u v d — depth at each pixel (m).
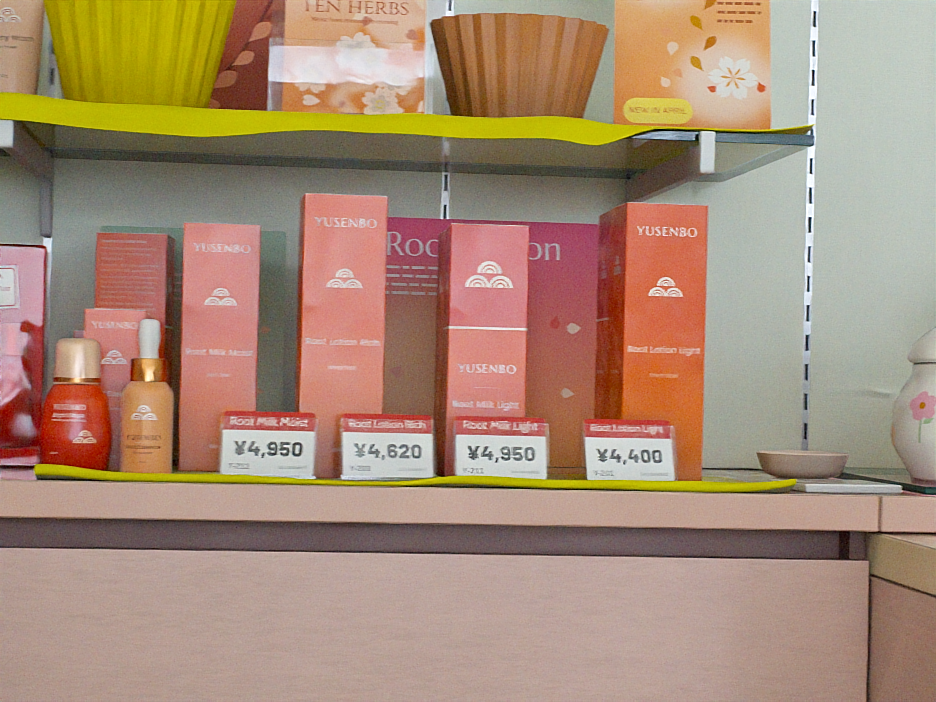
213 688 1.283
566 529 1.354
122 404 1.304
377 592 1.295
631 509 1.299
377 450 1.318
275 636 1.287
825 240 1.685
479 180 1.653
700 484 1.305
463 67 1.421
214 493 1.269
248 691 1.285
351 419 1.323
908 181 1.693
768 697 1.323
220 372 1.402
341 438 1.350
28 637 1.270
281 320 1.619
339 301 1.351
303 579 1.290
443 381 1.387
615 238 1.393
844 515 1.315
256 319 1.406
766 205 1.680
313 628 1.290
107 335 1.358
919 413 1.376
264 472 1.302
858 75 1.690
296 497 1.275
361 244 1.353
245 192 1.631
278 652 1.287
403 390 1.619
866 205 1.689
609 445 1.337
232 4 1.443
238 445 1.308
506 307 1.355
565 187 1.661
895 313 1.691
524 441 1.330
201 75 1.413
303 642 1.289
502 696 1.303
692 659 1.317
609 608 1.312
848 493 1.338
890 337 1.690
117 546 1.320
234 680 1.284
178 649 1.280
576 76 1.429
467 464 1.320
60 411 1.283
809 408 1.682
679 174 1.450
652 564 1.315
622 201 1.666
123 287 1.517
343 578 1.293
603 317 1.439
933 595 1.226
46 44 1.615
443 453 1.368
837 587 1.329
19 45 1.488
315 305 1.348
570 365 1.638
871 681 1.329
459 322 1.352
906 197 1.693
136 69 1.384
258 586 1.287
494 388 1.353
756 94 1.455
